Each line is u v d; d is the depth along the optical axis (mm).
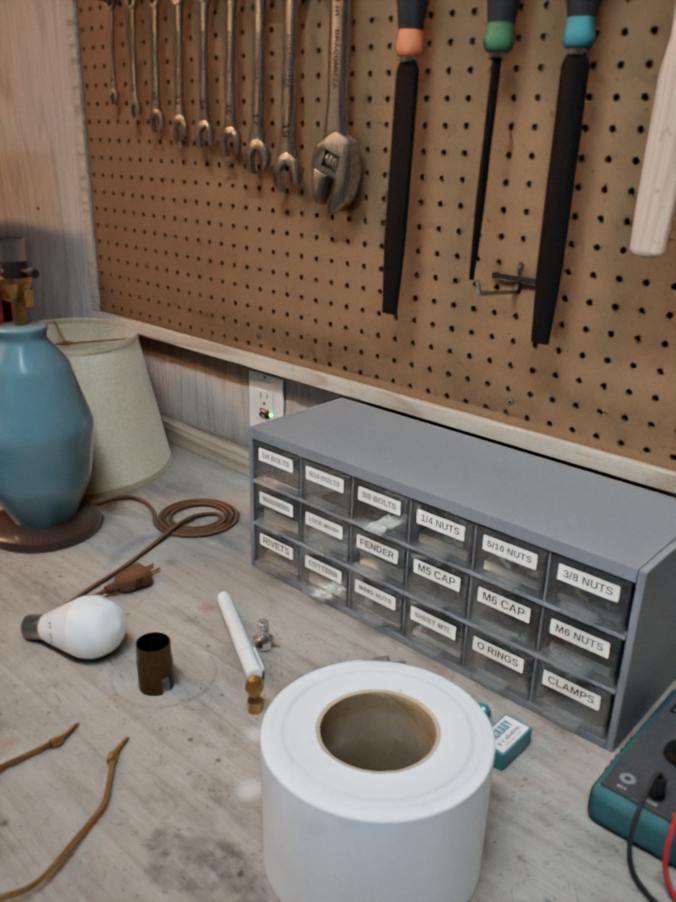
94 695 721
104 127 1199
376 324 939
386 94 846
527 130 751
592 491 738
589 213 731
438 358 890
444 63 791
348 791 481
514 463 798
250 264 1059
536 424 827
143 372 1161
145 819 592
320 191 900
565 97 681
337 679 581
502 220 793
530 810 607
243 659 754
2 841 570
